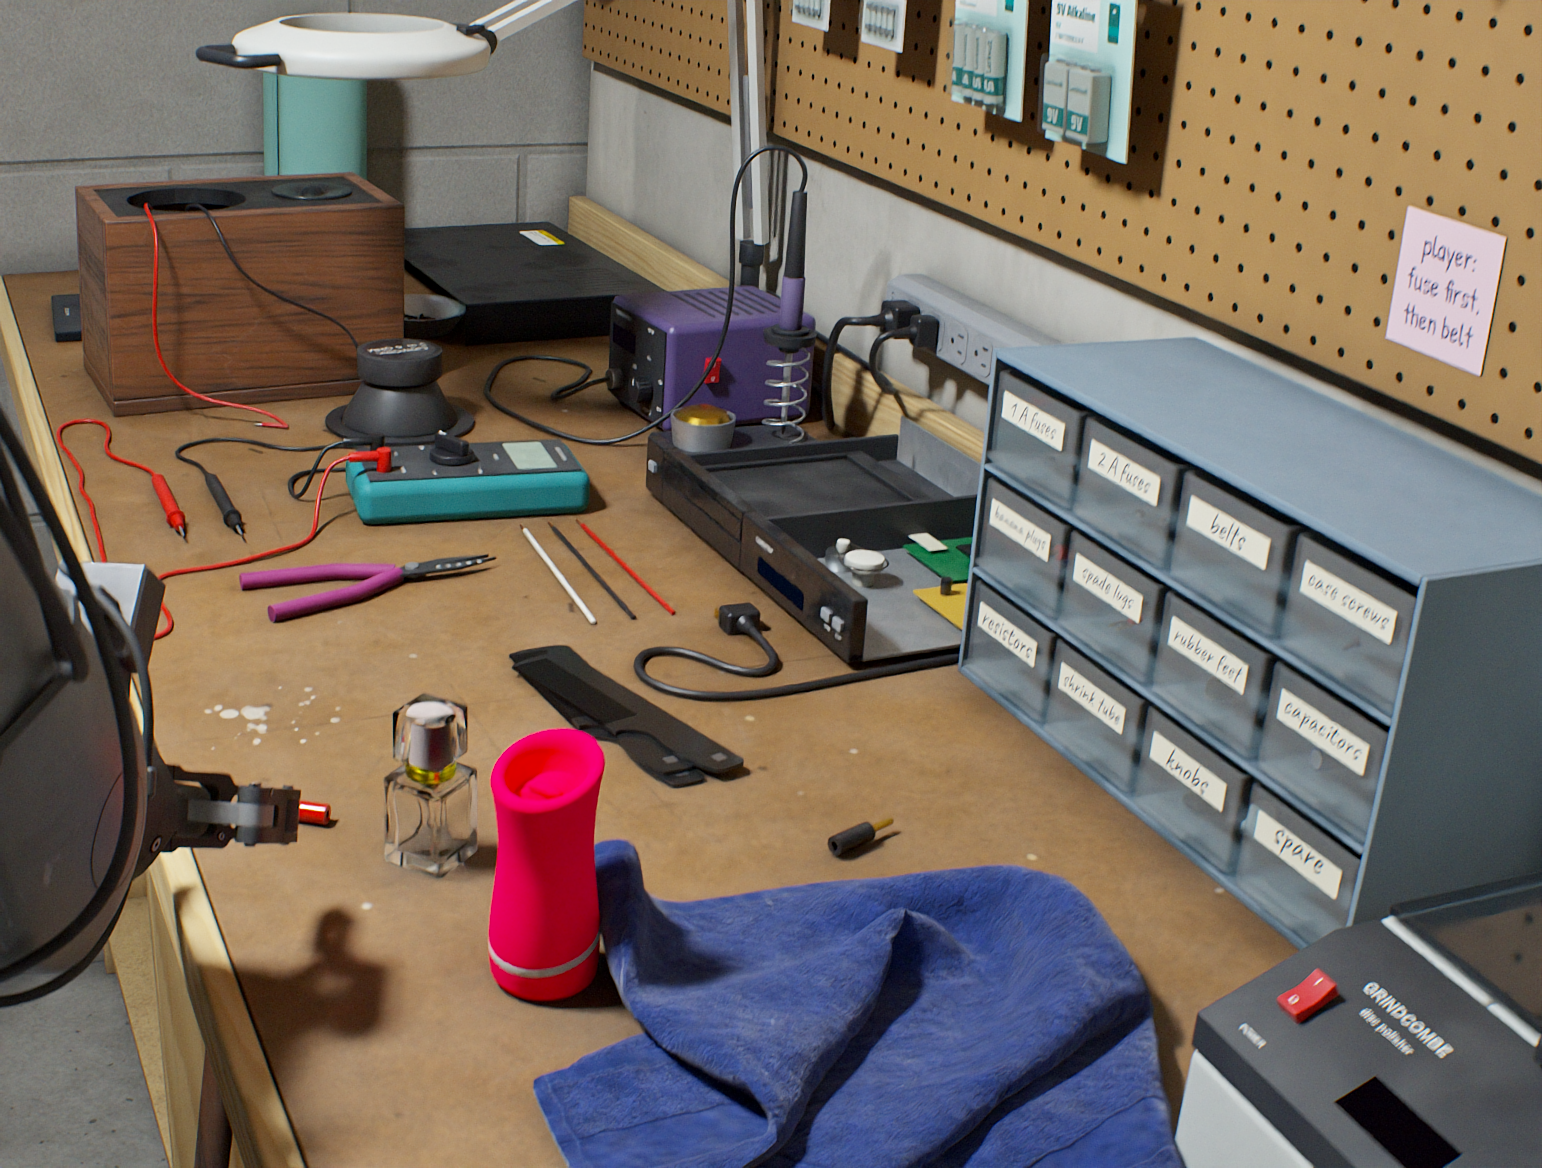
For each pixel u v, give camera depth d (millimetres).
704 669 1222
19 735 559
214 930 912
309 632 1234
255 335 1643
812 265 1774
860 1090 814
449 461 1439
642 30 2024
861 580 1339
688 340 1615
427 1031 850
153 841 779
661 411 1635
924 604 1320
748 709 1173
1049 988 856
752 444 1595
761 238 1793
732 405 1660
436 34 1388
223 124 2087
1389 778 887
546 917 857
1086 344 1187
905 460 1589
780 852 1017
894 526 1405
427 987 881
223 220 1592
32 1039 2242
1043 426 1123
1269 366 1205
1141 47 1248
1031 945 903
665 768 1084
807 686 1199
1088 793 1099
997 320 1453
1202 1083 758
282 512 1429
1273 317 1160
